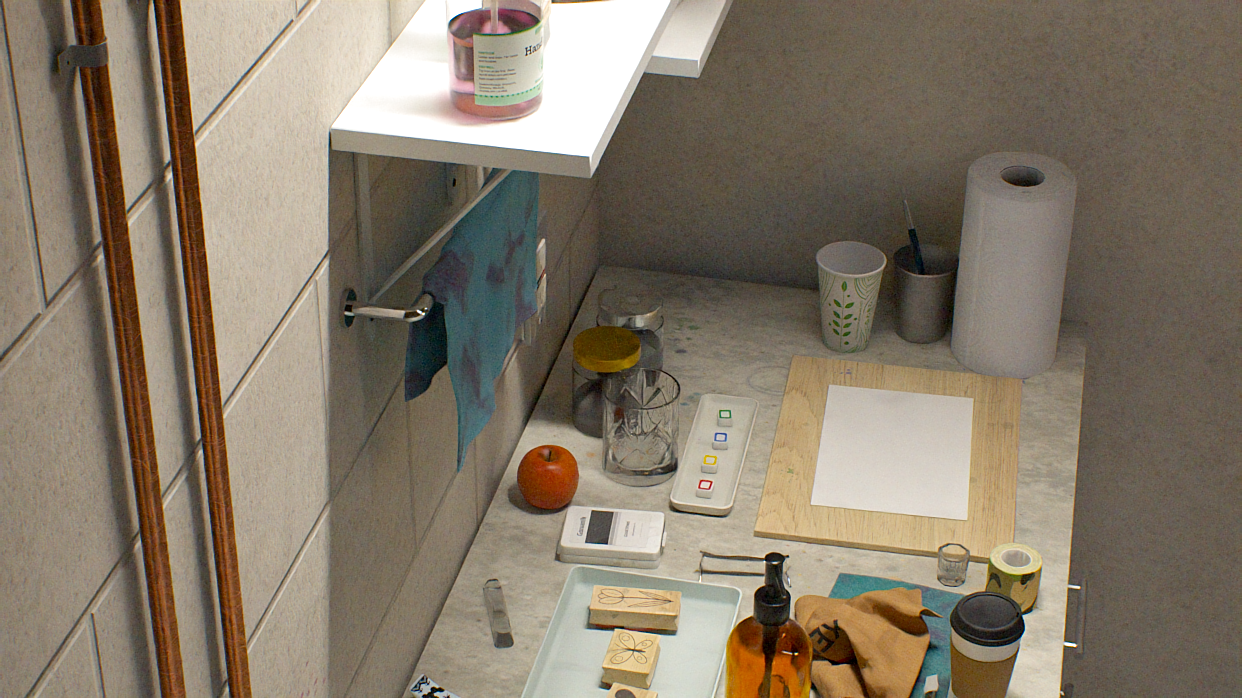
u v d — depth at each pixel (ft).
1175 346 8.568
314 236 5.357
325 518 5.719
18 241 3.798
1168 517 8.977
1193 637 9.255
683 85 8.440
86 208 4.053
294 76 5.077
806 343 8.366
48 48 3.822
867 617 6.683
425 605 6.842
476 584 7.092
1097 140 8.195
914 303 8.270
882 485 7.529
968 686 6.499
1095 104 8.124
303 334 5.364
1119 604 9.249
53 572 4.103
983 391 8.041
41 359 3.943
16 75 3.716
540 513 7.423
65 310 4.017
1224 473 8.815
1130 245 8.387
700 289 8.701
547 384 8.102
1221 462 8.792
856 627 6.609
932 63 8.177
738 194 8.632
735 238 8.736
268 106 4.932
